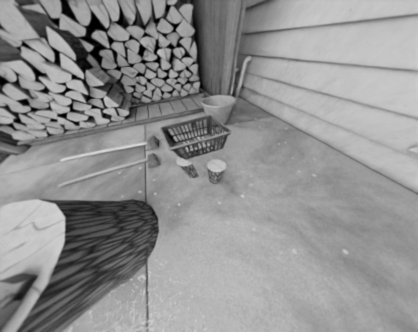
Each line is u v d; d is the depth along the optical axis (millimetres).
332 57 554
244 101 1283
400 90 431
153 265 407
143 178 676
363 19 439
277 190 551
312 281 347
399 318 292
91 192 643
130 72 1026
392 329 283
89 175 705
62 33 588
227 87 903
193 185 612
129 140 965
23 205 260
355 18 455
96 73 760
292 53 700
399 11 376
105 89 849
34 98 742
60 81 670
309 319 303
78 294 203
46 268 178
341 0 470
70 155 899
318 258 380
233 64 760
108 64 946
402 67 407
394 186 513
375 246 387
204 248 426
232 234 447
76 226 235
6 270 181
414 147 449
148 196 593
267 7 732
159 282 376
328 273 355
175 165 723
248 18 879
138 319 330
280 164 653
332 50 546
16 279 162
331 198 503
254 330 300
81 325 332
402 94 430
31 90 703
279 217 472
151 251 430
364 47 464
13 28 492
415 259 358
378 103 485
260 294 340
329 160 640
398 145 481
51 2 645
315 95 683
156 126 1084
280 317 310
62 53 595
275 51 788
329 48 553
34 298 157
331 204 487
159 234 471
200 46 1088
